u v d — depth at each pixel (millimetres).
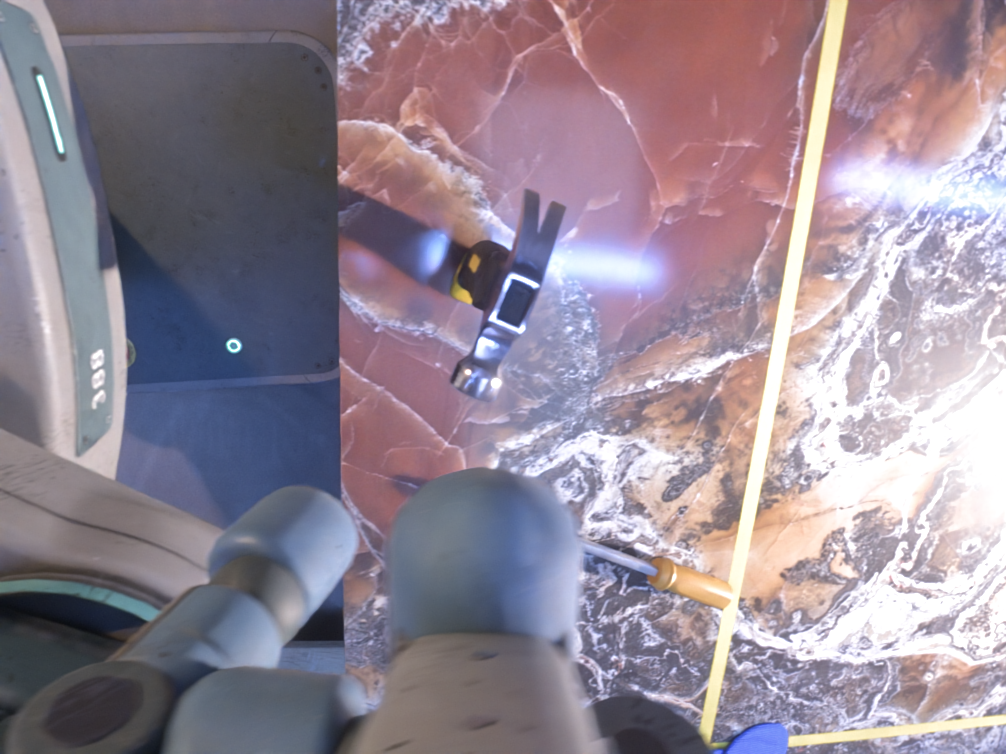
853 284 495
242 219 886
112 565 205
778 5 428
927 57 452
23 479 219
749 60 436
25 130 248
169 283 897
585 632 557
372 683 543
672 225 463
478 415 485
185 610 114
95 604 207
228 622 114
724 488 533
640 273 470
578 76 425
